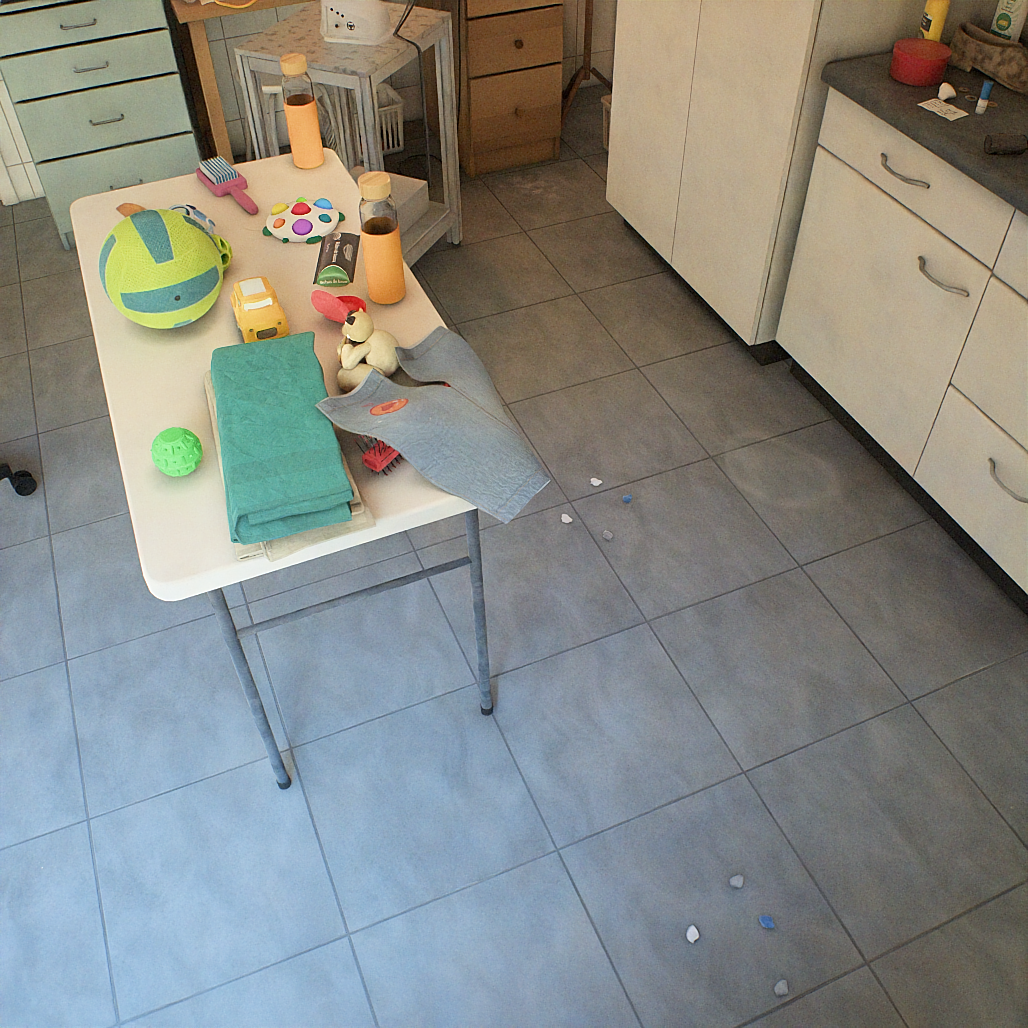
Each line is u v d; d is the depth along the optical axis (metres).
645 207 3.095
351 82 2.546
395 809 1.928
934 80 2.088
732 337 2.966
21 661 2.179
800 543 2.393
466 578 2.331
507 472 1.507
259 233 2.007
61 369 2.905
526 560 2.367
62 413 2.766
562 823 1.904
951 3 2.234
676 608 2.262
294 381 1.567
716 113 2.574
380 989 1.693
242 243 1.981
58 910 1.791
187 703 2.100
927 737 2.019
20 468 2.612
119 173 3.241
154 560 1.399
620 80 2.998
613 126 3.131
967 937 1.736
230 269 1.916
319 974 1.711
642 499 2.502
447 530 2.438
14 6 2.781
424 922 1.774
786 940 1.741
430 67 3.715
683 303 3.091
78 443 2.677
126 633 2.231
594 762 1.994
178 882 1.828
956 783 1.946
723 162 2.614
